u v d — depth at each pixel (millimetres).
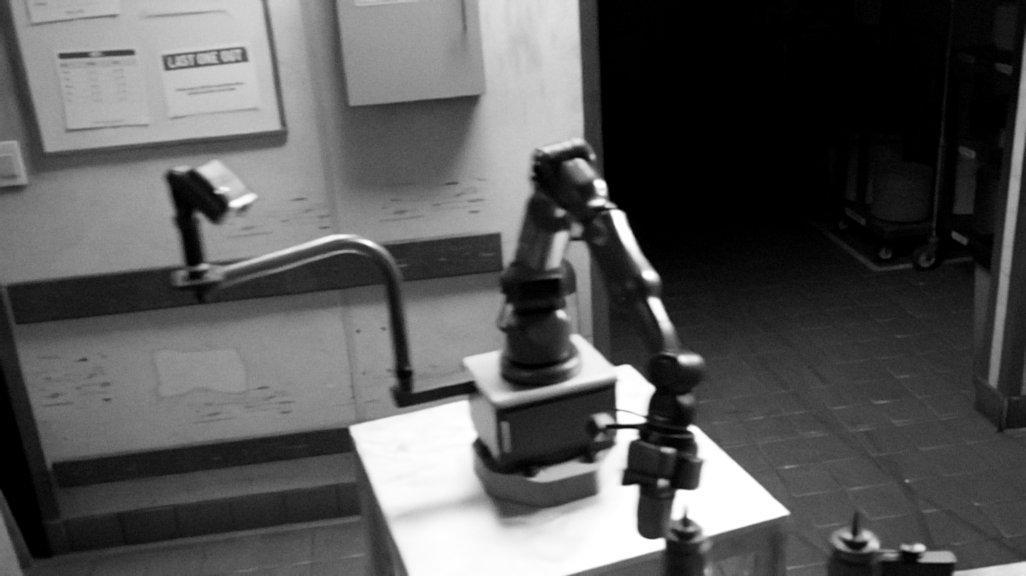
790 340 4140
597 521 1517
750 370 3923
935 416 3503
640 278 1177
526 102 2801
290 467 3098
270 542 3095
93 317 2860
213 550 3079
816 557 2842
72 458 2985
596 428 1228
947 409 3539
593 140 2860
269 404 3018
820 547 2882
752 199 5916
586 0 2724
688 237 5383
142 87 2650
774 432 3480
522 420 1540
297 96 2719
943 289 4507
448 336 3013
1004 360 3311
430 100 2767
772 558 1532
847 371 3855
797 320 4313
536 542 1480
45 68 2606
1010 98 3123
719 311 4459
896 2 5765
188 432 3017
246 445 3030
